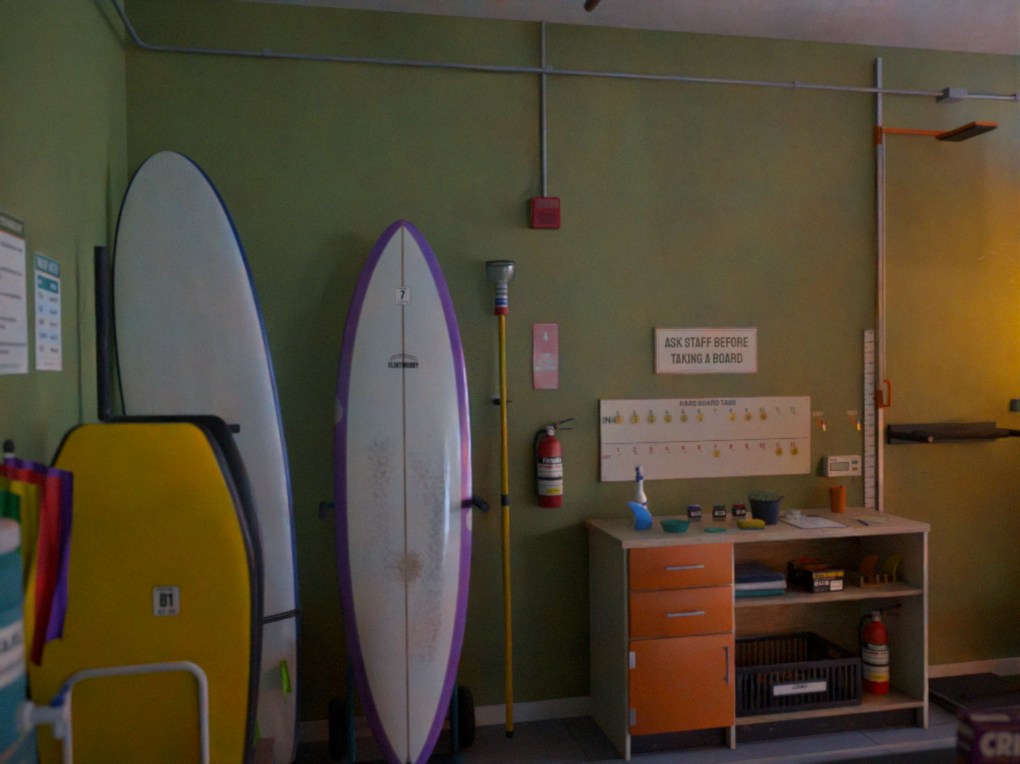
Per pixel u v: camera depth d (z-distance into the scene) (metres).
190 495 2.164
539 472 3.974
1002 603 4.563
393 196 3.892
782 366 4.287
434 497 3.539
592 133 4.072
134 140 3.671
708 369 4.200
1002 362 4.538
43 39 2.558
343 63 3.839
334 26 3.828
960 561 4.508
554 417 4.059
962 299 4.484
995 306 4.524
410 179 3.906
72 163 2.842
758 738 3.803
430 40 3.914
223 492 2.182
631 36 4.102
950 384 4.478
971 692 4.121
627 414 4.115
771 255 4.265
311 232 3.823
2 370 2.175
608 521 4.042
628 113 4.106
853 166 4.346
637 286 4.130
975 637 4.533
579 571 4.096
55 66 2.672
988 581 4.543
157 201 3.306
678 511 4.191
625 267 4.116
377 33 3.866
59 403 2.658
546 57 4.022
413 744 3.421
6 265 2.214
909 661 4.002
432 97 3.920
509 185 3.997
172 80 3.697
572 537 4.086
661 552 3.625
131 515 2.138
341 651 3.880
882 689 3.996
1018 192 4.540
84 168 2.988
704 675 3.671
